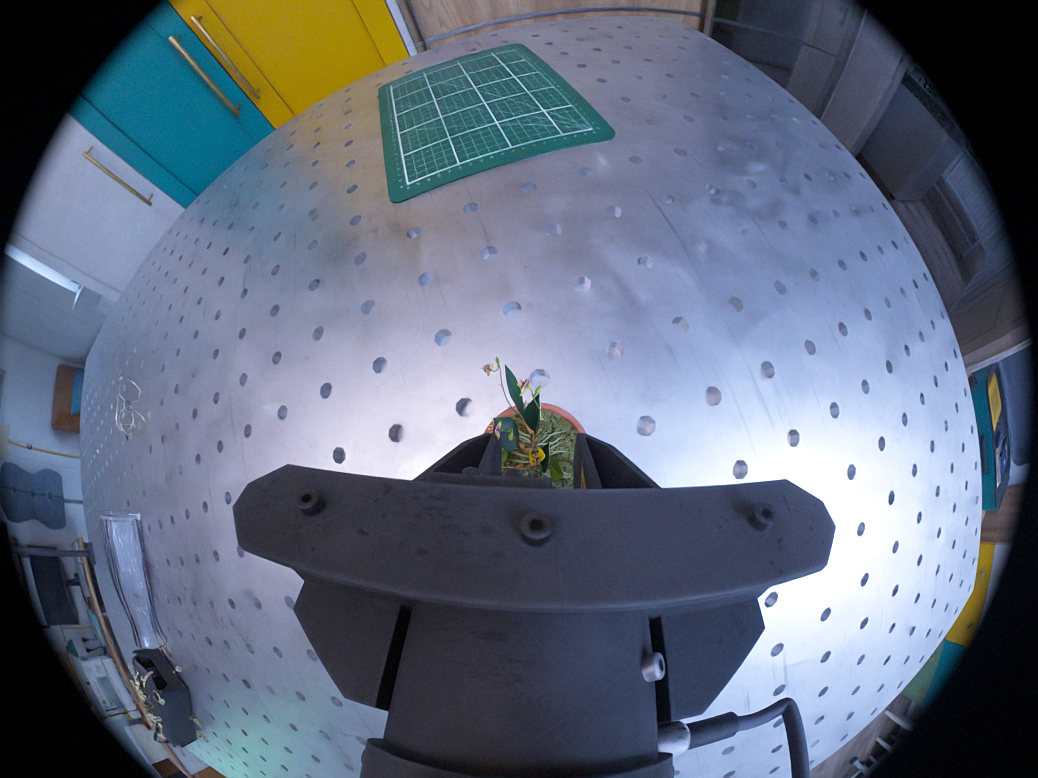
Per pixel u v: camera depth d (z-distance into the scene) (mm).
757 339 198
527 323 225
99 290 513
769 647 150
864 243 191
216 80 312
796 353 191
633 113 256
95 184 251
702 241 220
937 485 130
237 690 197
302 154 328
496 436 111
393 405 229
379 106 319
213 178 559
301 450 235
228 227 327
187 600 229
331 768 166
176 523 249
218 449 254
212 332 286
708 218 221
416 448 220
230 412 257
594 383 211
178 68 205
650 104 257
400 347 237
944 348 149
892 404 163
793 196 213
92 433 357
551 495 53
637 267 222
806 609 150
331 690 190
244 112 444
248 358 264
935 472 134
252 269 291
